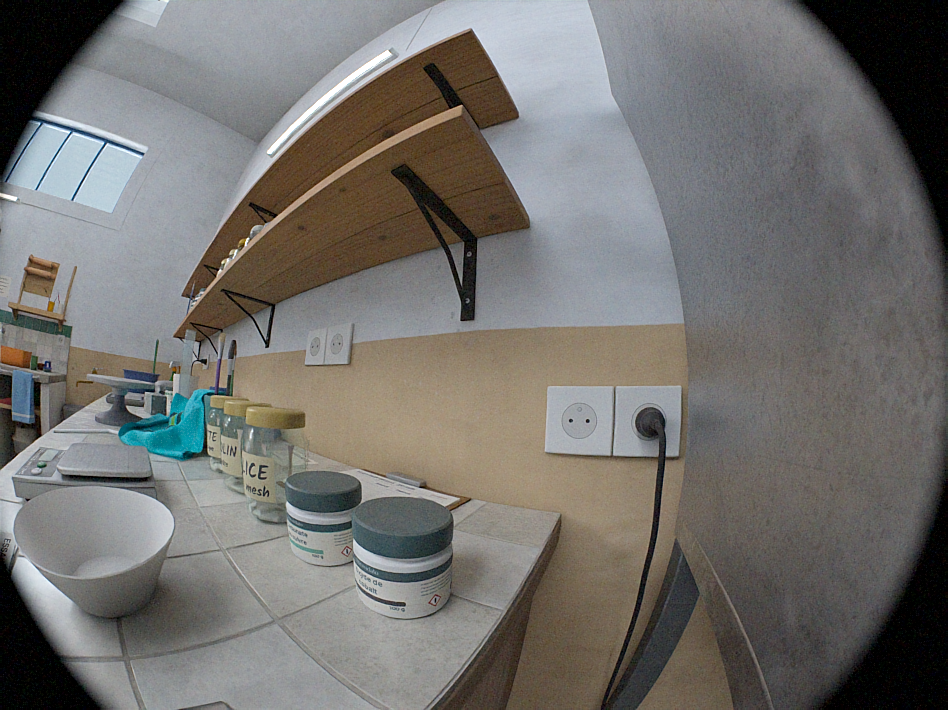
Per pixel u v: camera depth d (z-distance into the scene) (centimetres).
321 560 16.8
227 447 25.9
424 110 41.8
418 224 39.6
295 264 51.5
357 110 40.1
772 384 8.9
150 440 28.0
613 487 29.7
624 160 32.7
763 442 9.3
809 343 5.7
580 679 24.1
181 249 169.0
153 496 14.8
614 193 33.4
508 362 38.5
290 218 35.2
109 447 14.7
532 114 41.6
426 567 13.5
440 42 26.2
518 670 29.1
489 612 13.9
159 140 106.3
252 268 50.6
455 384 42.0
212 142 163.8
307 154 50.3
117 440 24.7
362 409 50.7
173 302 169.6
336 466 48.1
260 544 17.3
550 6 43.7
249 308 79.2
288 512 17.8
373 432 48.7
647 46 10.1
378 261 52.0
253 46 89.1
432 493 37.0
